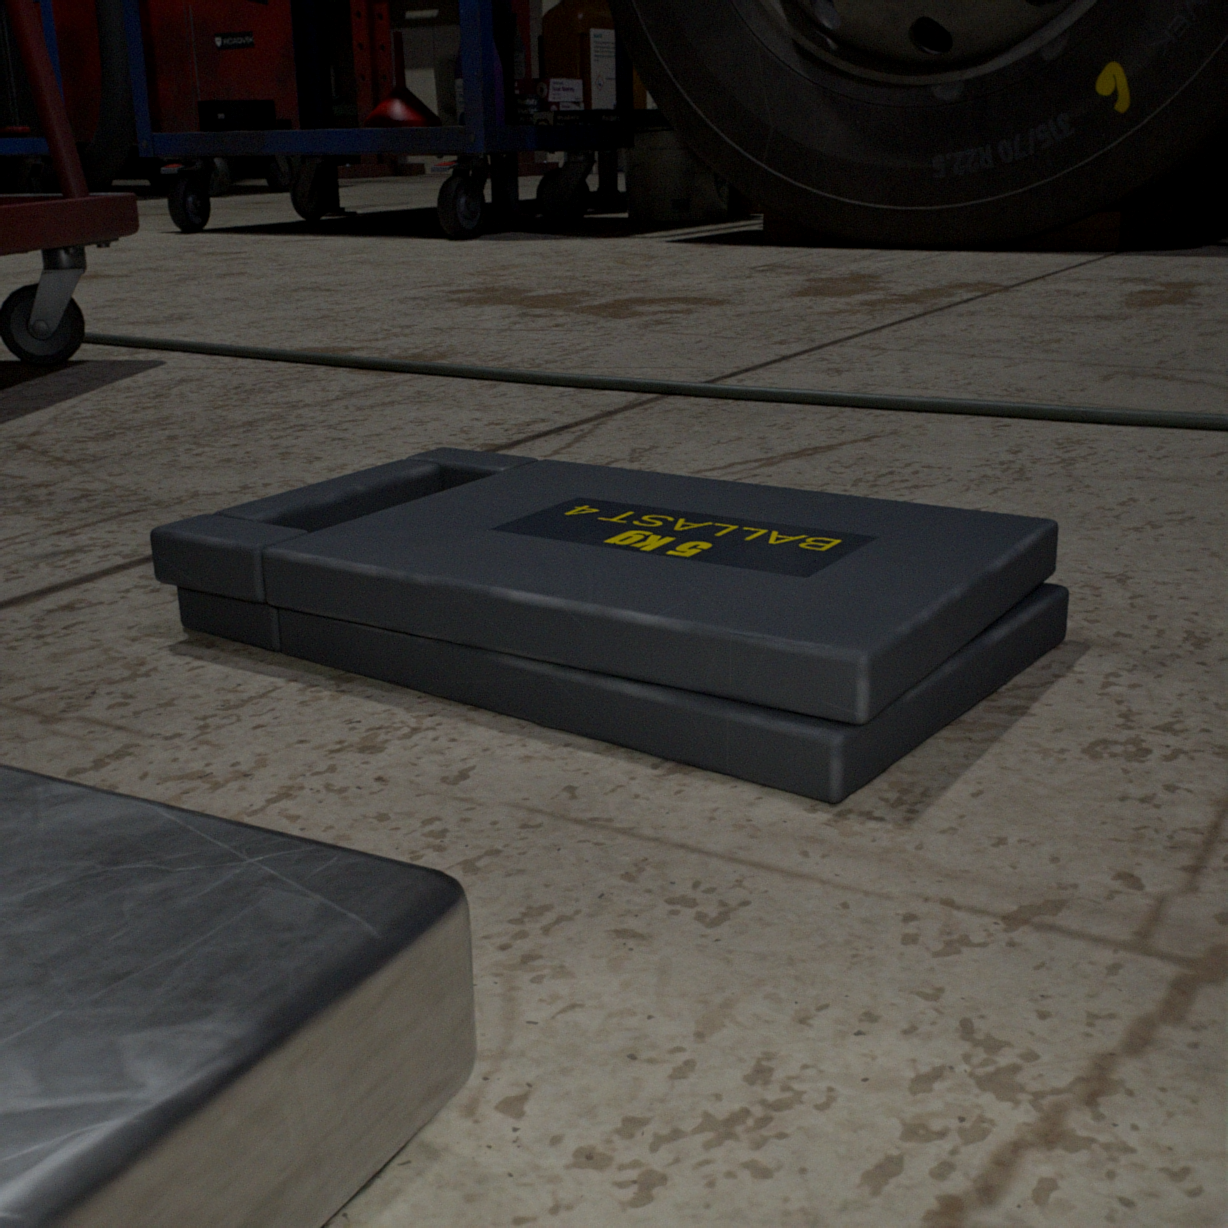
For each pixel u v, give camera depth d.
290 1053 0.192
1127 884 0.323
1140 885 0.322
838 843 0.344
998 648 0.427
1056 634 0.464
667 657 0.383
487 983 0.290
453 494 0.518
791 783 0.366
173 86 4.157
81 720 0.425
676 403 0.903
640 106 2.928
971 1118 0.247
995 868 0.331
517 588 0.409
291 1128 0.194
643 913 0.314
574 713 0.404
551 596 0.402
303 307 1.453
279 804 0.369
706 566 0.426
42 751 0.404
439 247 2.200
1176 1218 0.224
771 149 2.029
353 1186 0.209
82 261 1.081
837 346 1.126
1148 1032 0.270
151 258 2.096
